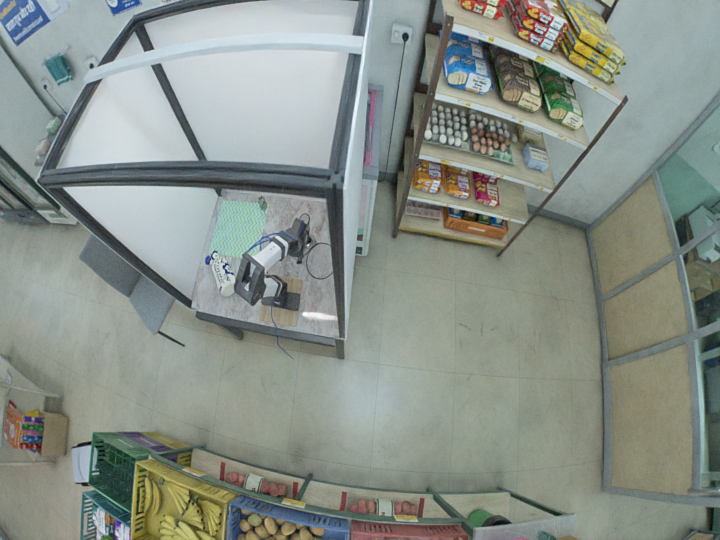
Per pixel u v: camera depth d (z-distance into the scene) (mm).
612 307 1946
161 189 1030
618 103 860
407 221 2139
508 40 860
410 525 1118
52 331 1957
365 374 1974
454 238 2137
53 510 1461
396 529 1066
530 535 959
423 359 2008
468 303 2131
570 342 2042
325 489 1608
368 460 1807
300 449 1819
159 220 1046
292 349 2013
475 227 2047
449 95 1147
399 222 2081
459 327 2077
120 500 1110
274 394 1920
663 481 1066
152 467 1075
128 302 2076
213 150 1262
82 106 539
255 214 1510
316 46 514
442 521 1128
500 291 2164
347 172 430
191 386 1909
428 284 2170
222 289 1294
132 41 683
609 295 1986
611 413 1751
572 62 859
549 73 1139
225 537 992
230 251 1446
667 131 1159
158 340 1996
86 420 1757
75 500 1535
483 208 1797
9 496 1377
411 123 1872
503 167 1486
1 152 1191
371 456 1815
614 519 1564
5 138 1204
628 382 1618
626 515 1557
